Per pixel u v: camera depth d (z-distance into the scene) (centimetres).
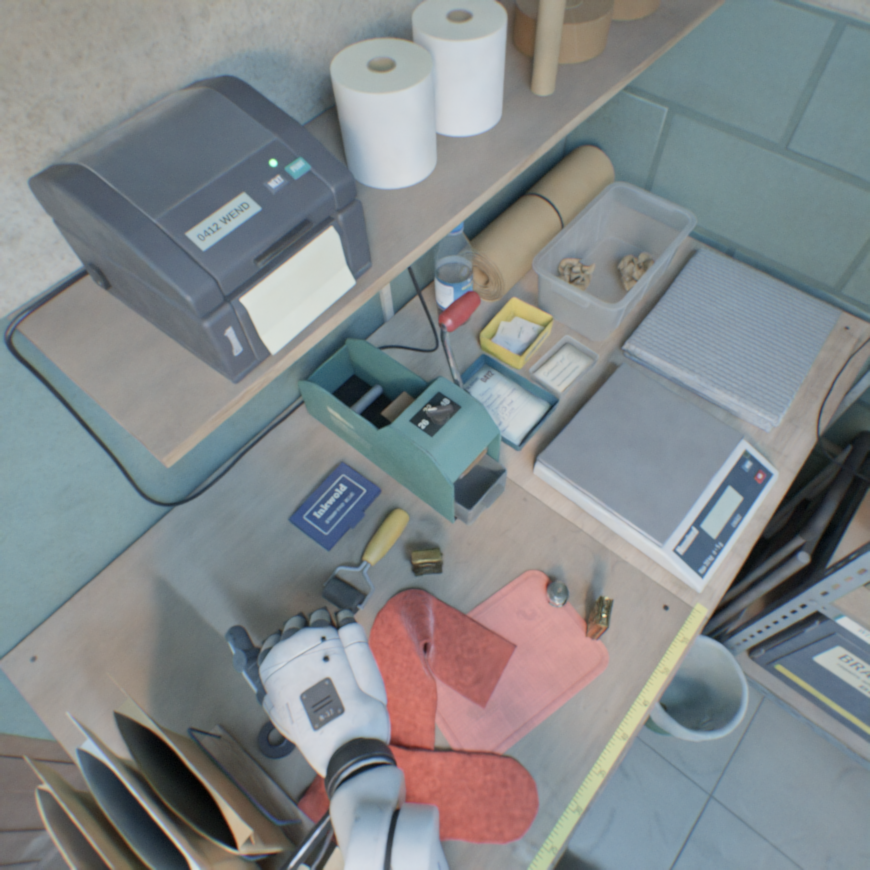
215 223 45.7
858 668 116.3
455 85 65.3
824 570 104.3
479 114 68.6
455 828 69.0
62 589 83.3
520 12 76.1
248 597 83.8
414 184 66.1
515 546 87.0
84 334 56.0
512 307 107.7
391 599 82.8
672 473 86.7
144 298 50.7
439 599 83.1
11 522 70.7
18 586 76.8
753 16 89.9
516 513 89.6
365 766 52.6
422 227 62.5
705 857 133.4
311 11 64.8
